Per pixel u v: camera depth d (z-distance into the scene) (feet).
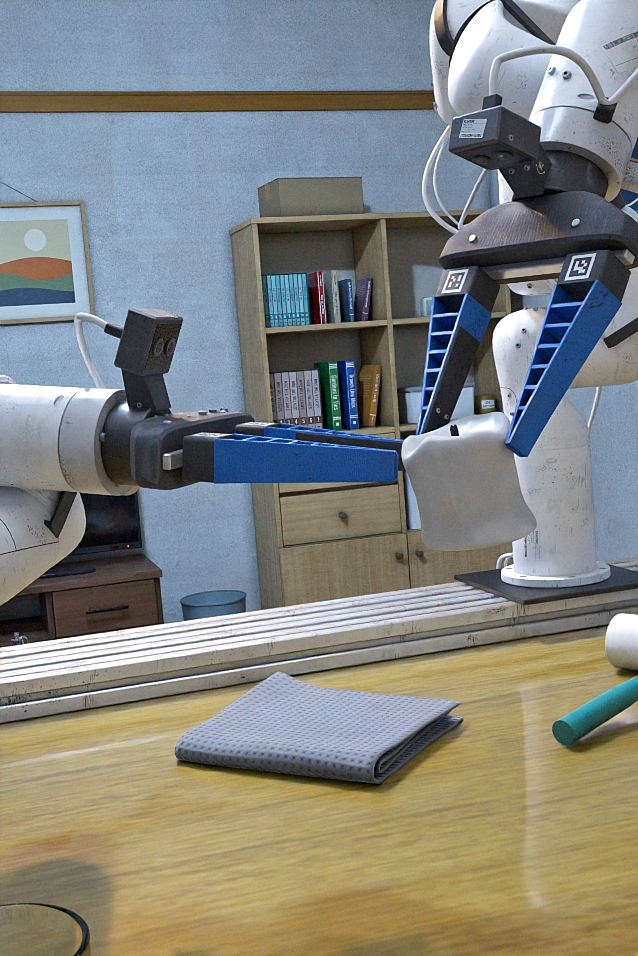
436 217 4.090
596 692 3.472
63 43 12.422
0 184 12.327
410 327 13.803
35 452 2.628
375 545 12.773
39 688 3.641
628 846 2.411
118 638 4.077
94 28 12.508
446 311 2.698
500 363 4.322
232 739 3.086
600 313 2.361
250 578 13.486
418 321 12.807
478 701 3.469
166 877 2.430
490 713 3.347
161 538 13.133
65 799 2.924
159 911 2.280
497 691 3.555
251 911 2.250
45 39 12.364
